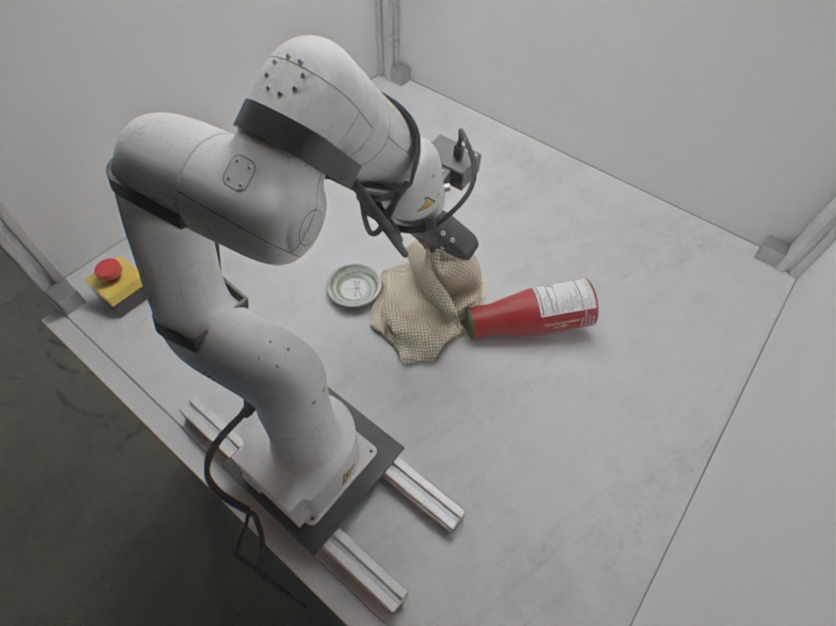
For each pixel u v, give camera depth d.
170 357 0.854
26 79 0.736
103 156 0.882
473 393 0.828
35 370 1.744
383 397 0.821
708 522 0.621
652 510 0.731
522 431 0.794
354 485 0.706
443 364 0.857
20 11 0.690
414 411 0.809
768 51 0.814
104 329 0.882
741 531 0.521
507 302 0.851
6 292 1.924
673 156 1.019
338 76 0.353
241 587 1.389
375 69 1.320
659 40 0.903
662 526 0.719
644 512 0.729
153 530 1.466
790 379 0.664
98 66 0.802
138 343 0.868
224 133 0.386
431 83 1.293
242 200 0.350
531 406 0.818
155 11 0.825
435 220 0.674
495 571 0.682
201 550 1.439
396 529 0.709
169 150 0.369
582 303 0.832
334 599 0.662
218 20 0.917
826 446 0.466
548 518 0.722
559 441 0.786
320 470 0.642
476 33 1.122
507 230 1.034
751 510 0.530
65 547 1.436
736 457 0.672
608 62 0.982
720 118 0.920
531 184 1.112
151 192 0.380
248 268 0.964
